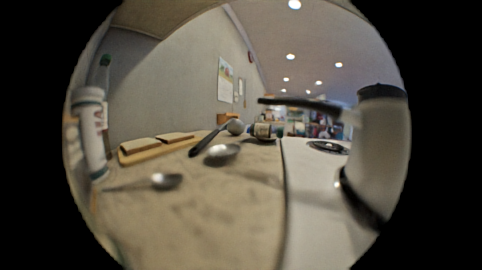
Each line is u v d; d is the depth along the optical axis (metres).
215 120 0.764
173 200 0.076
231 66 0.912
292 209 0.074
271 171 0.145
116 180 0.064
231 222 0.062
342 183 0.091
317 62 1.433
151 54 0.228
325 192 0.082
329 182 0.098
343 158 0.161
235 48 0.945
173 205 0.070
